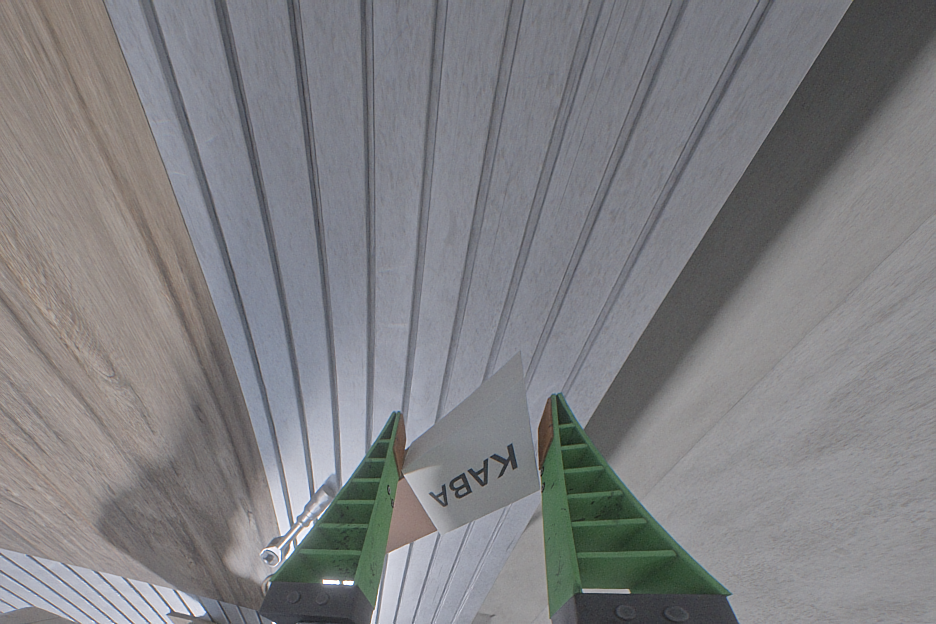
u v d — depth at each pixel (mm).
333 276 302
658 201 271
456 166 263
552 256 278
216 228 309
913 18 695
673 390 927
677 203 265
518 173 261
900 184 768
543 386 326
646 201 264
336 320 319
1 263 363
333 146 269
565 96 254
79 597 774
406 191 271
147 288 341
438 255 284
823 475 704
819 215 778
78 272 349
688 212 267
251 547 559
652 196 263
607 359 310
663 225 269
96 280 349
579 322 297
